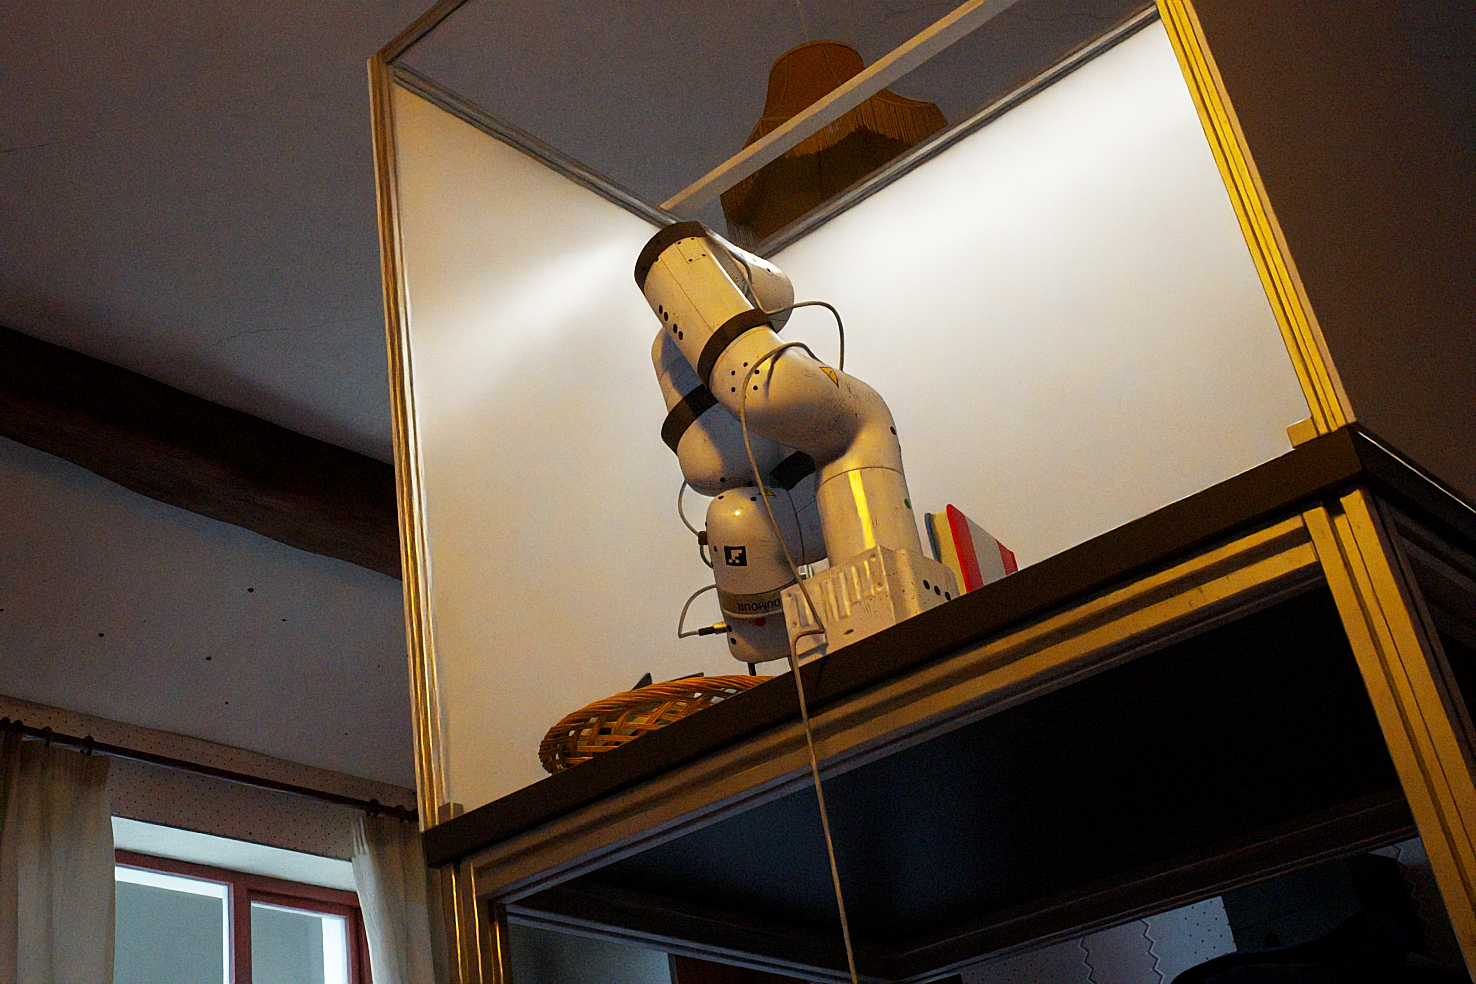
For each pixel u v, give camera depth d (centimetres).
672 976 499.4
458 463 207.3
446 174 231.6
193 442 443.5
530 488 214.5
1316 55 168.2
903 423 243.5
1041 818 179.0
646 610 219.7
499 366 221.1
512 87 366.0
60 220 389.9
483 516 206.2
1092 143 235.7
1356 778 176.5
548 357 229.2
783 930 201.8
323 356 441.9
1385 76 187.6
